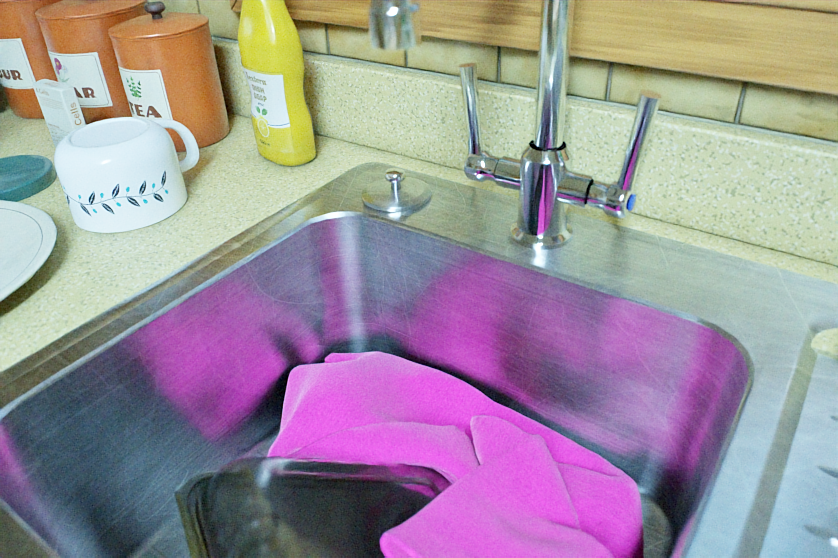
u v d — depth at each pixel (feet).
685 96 1.744
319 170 2.274
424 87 2.142
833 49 1.450
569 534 1.402
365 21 2.179
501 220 1.911
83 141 1.922
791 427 1.227
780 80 1.545
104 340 1.513
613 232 1.826
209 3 2.656
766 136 1.637
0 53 2.712
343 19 2.229
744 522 1.047
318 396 1.797
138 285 1.715
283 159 2.288
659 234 1.825
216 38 2.731
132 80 2.318
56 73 2.562
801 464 1.162
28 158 2.365
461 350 1.993
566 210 1.752
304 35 2.438
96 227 1.951
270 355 1.963
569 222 1.885
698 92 1.719
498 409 1.930
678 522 1.665
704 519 1.055
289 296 1.969
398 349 2.167
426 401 1.979
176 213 2.049
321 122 2.505
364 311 2.159
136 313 1.597
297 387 1.954
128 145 1.882
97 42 2.440
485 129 2.083
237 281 1.783
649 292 1.585
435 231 1.872
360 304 2.147
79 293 1.695
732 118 1.699
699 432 1.574
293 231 1.921
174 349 1.662
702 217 1.803
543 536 1.406
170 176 2.001
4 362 1.471
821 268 1.654
